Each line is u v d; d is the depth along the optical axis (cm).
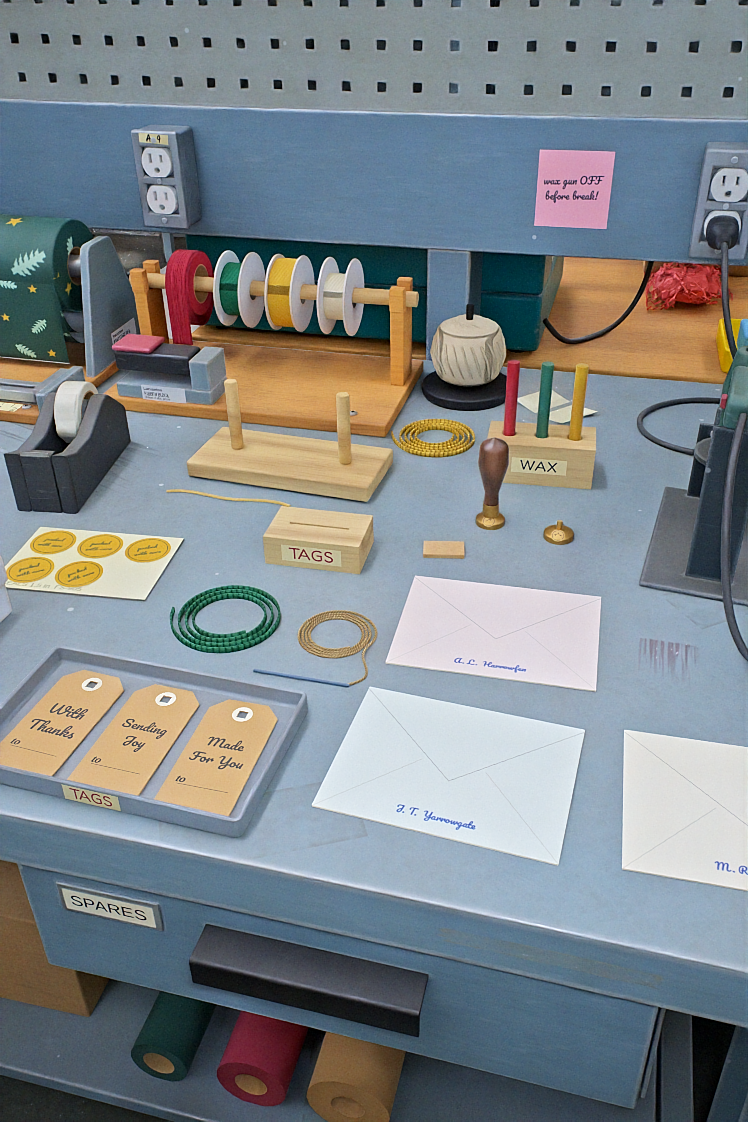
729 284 150.1
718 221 93.7
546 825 55.9
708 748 60.9
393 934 54.1
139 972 64.7
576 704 64.7
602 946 50.1
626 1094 57.8
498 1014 56.9
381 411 100.7
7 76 110.9
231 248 128.7
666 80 94.4
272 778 59.5
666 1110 109.4
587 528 83.4
